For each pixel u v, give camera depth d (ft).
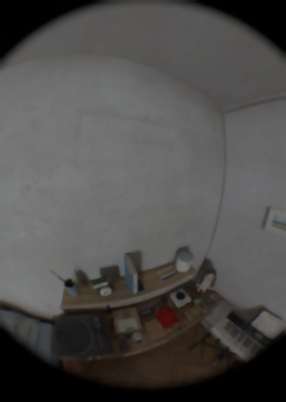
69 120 1.118
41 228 1.190
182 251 2.288
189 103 1.820
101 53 0.877
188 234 2.443
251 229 1.893
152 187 1.823
